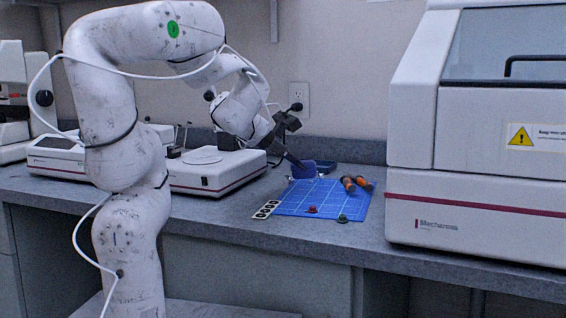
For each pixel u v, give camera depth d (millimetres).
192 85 905
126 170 710
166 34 679
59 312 1564
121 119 696
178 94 1742
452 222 808
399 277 1318
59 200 1216
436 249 836
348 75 1452
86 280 1658
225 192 1182
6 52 1534
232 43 1599
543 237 752
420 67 826
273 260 995
